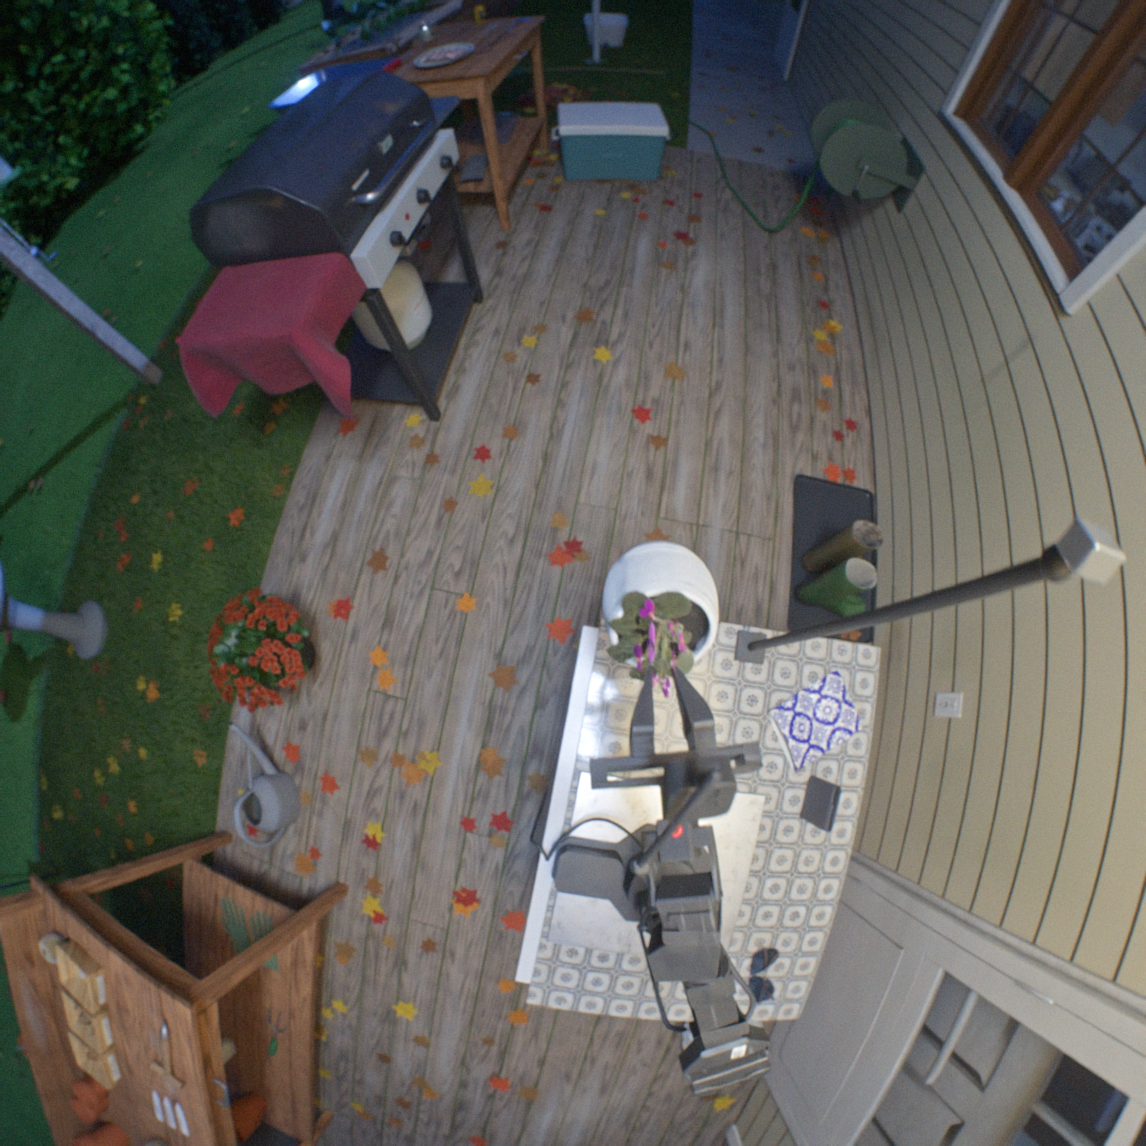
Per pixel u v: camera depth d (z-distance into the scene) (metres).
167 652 1.639
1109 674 0.527
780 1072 1.001
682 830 0.329
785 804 0.794
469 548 1.673
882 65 1.144
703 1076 0.325
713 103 2.403
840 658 0.850
